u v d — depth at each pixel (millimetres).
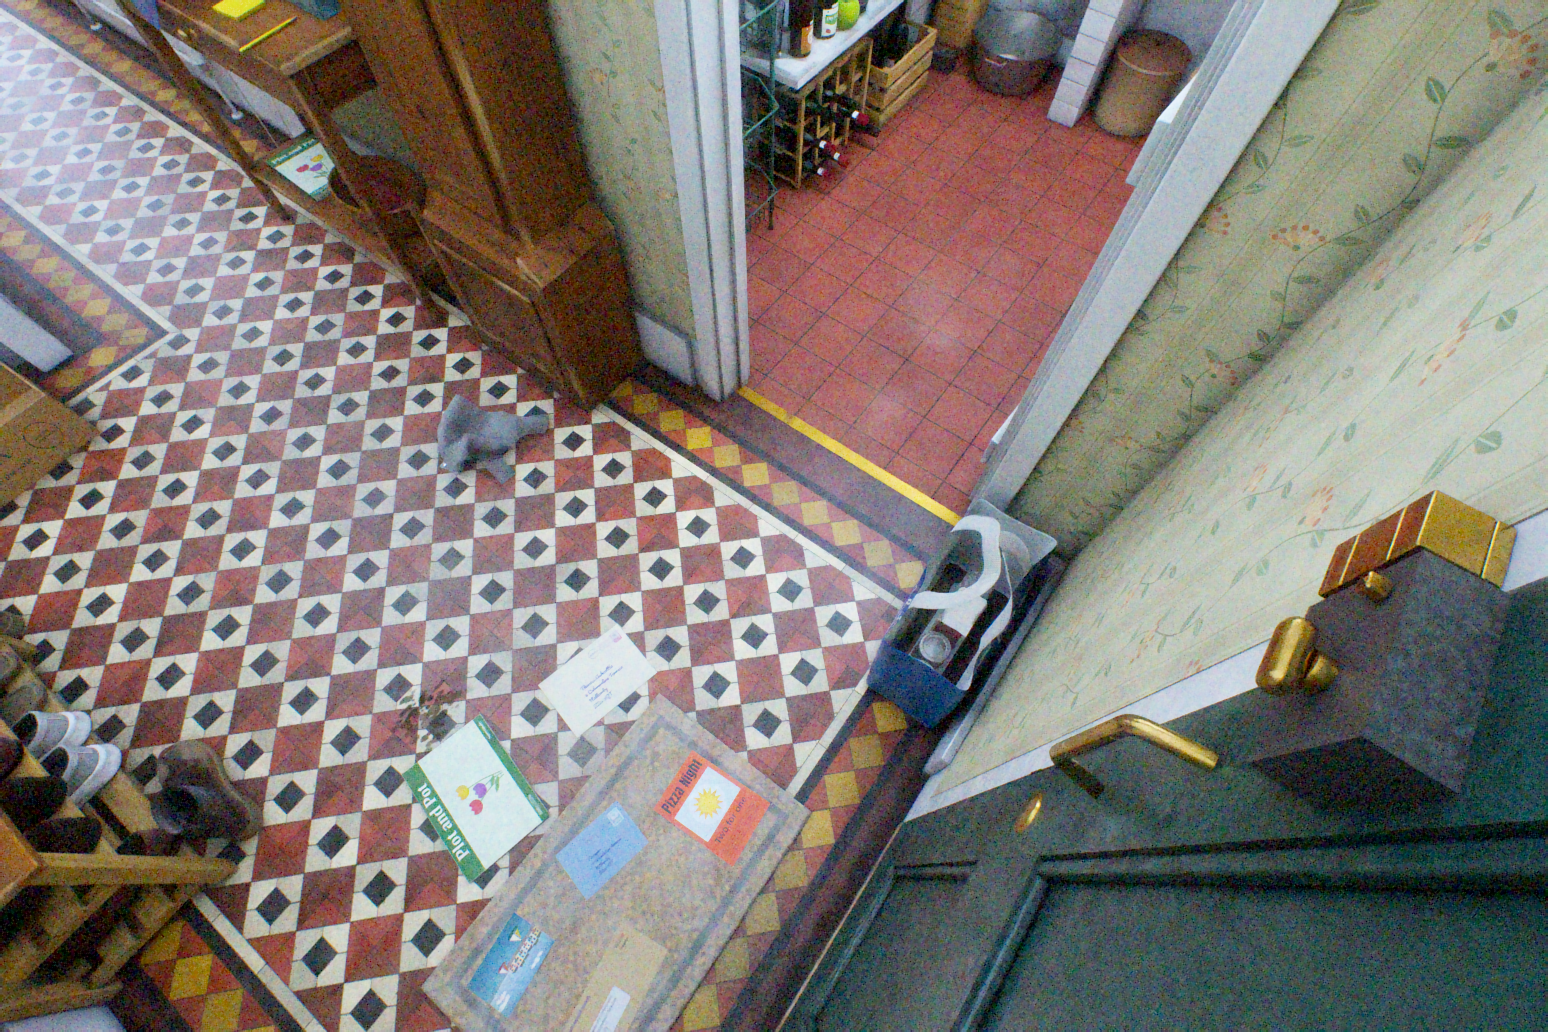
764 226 2358
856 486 1903
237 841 1488
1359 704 263
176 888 1447
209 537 1810
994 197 2438
